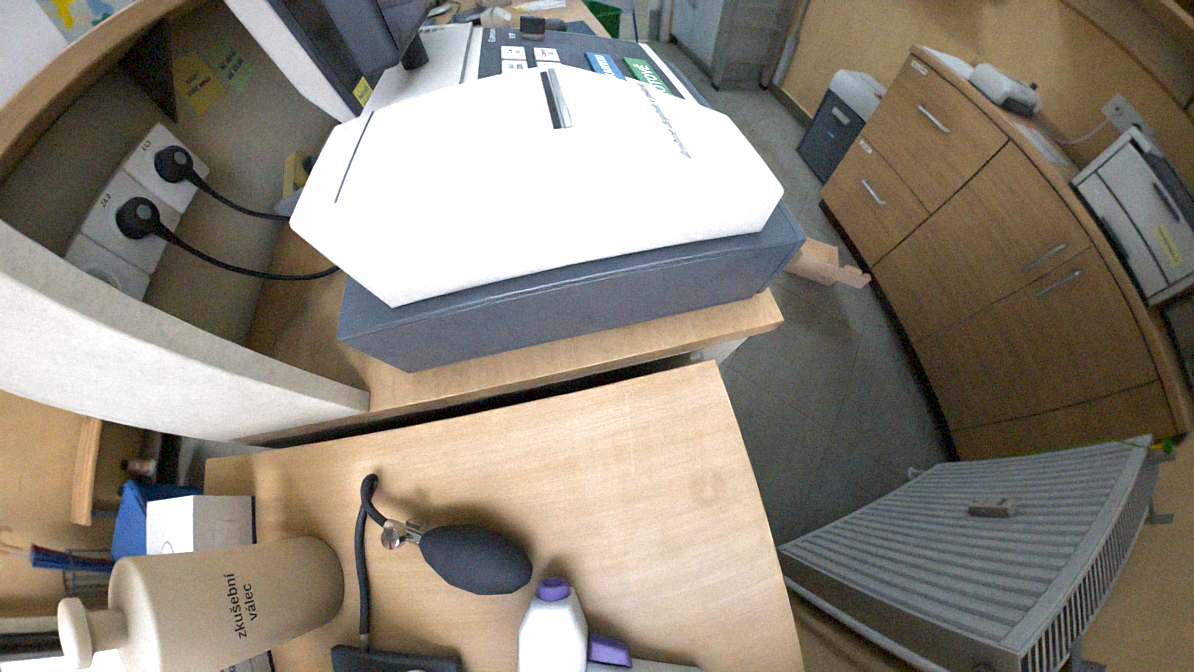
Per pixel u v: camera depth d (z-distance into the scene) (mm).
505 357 279
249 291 309
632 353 277
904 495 631
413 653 179
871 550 466
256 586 126
